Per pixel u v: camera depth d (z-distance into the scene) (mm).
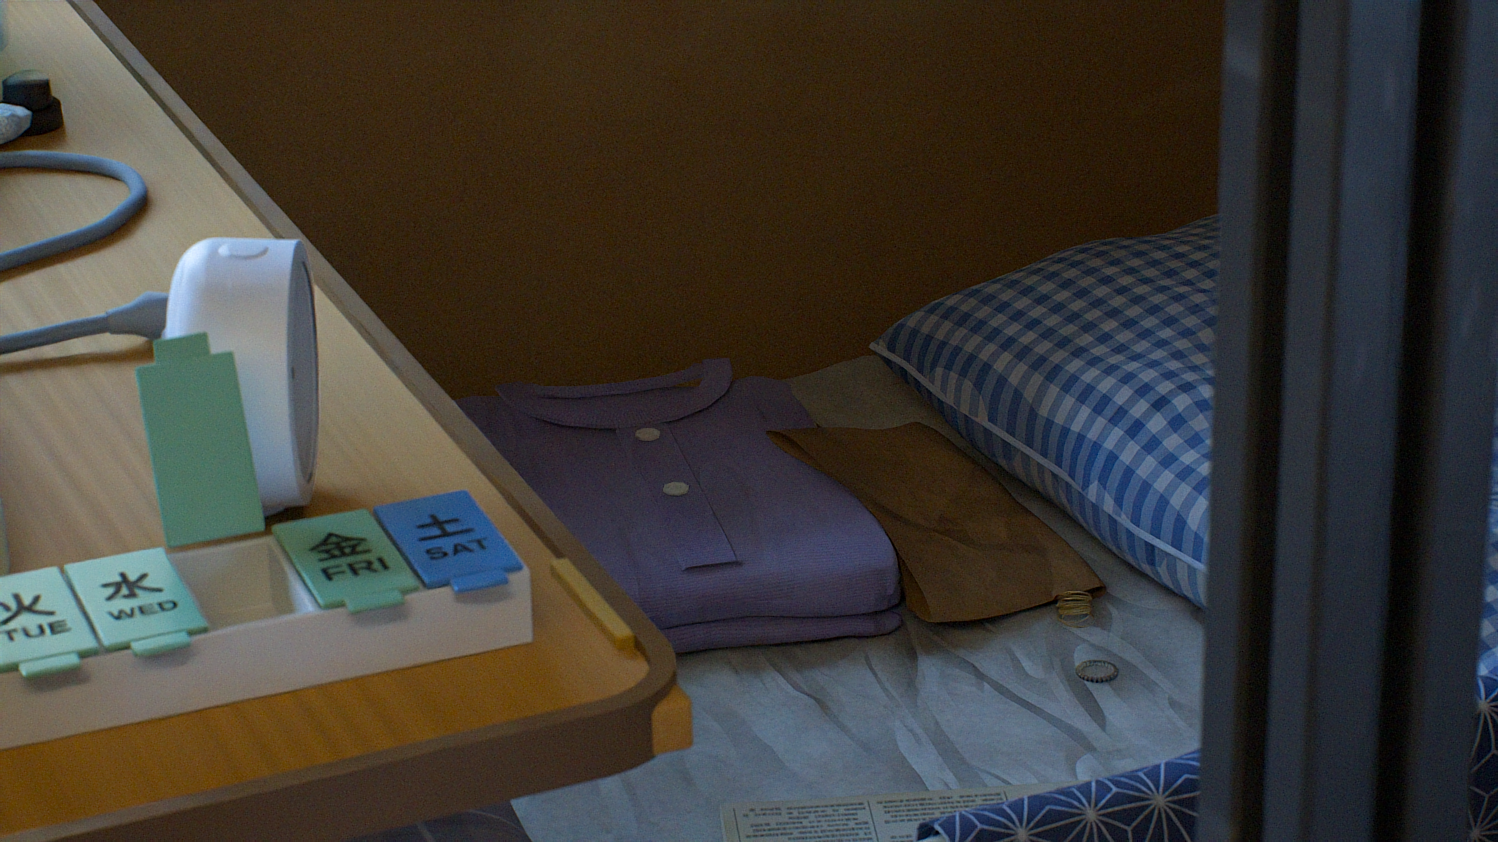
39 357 1418
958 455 2103
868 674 1940
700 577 1945
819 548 1965
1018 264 2429
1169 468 1964
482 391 2303
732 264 2341
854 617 1970
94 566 1197
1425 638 725
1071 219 2432
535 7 2219
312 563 1196
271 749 1148
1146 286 2097
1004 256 2422
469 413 2123
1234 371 720
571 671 1189
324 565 1195
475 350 2290
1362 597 714
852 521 1993
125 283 1481
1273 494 728
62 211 1551
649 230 2308
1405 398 712
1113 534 1996
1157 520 1958
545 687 1180
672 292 2331
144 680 1159
